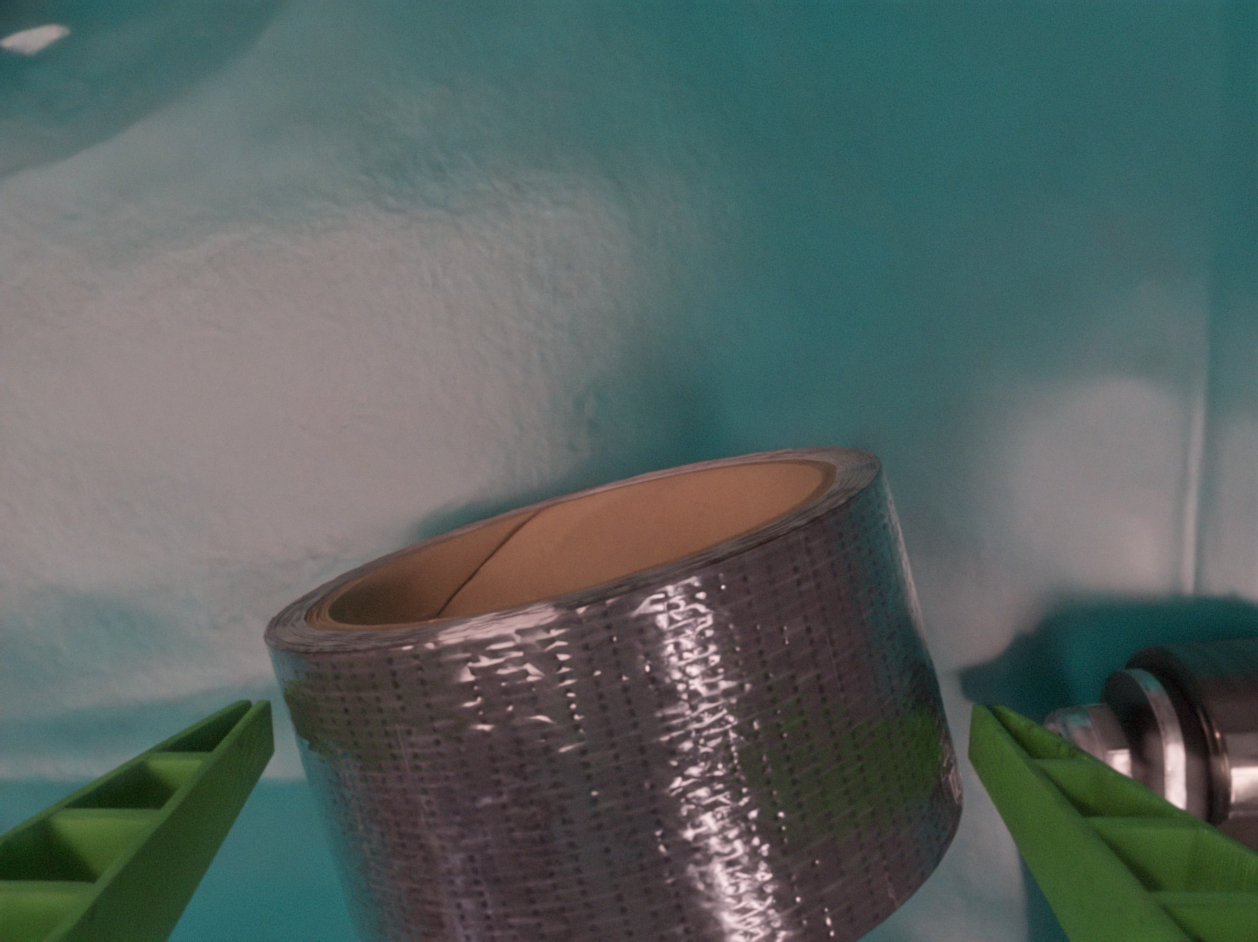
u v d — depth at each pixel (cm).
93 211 19.8
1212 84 19.4
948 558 20.4
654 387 20.1
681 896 11.2
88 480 20.3
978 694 20.6
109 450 20.3
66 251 19.9
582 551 19.4
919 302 19.9
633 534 19.3
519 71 19.5
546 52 19.5
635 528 19.2
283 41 19.5
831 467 15.3
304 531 20.4
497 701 11.0
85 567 20.5
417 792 11.6
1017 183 19.6
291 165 19.7
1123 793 11.8
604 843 11.1
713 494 18.5
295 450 20.2
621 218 19.8
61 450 20.3
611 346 20.0
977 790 20.8
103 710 20.8
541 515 19.3
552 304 19.9
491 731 11.1
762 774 11.3
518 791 11.1
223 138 19.7
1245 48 19.4
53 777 20.9
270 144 19.7
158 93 19.6
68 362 20.1
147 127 19.6
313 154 19.7
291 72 19.5
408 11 19.4
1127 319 19.9
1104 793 12.0
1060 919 11.1
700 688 11.1
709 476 18.4
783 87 19.5
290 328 20.0
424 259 19.9
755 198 19.7
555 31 19.4
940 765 13.4
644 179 19.7
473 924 11.6
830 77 19.5
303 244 19.8
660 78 19.5
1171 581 20.4
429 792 11.5
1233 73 19.4
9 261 19.9
